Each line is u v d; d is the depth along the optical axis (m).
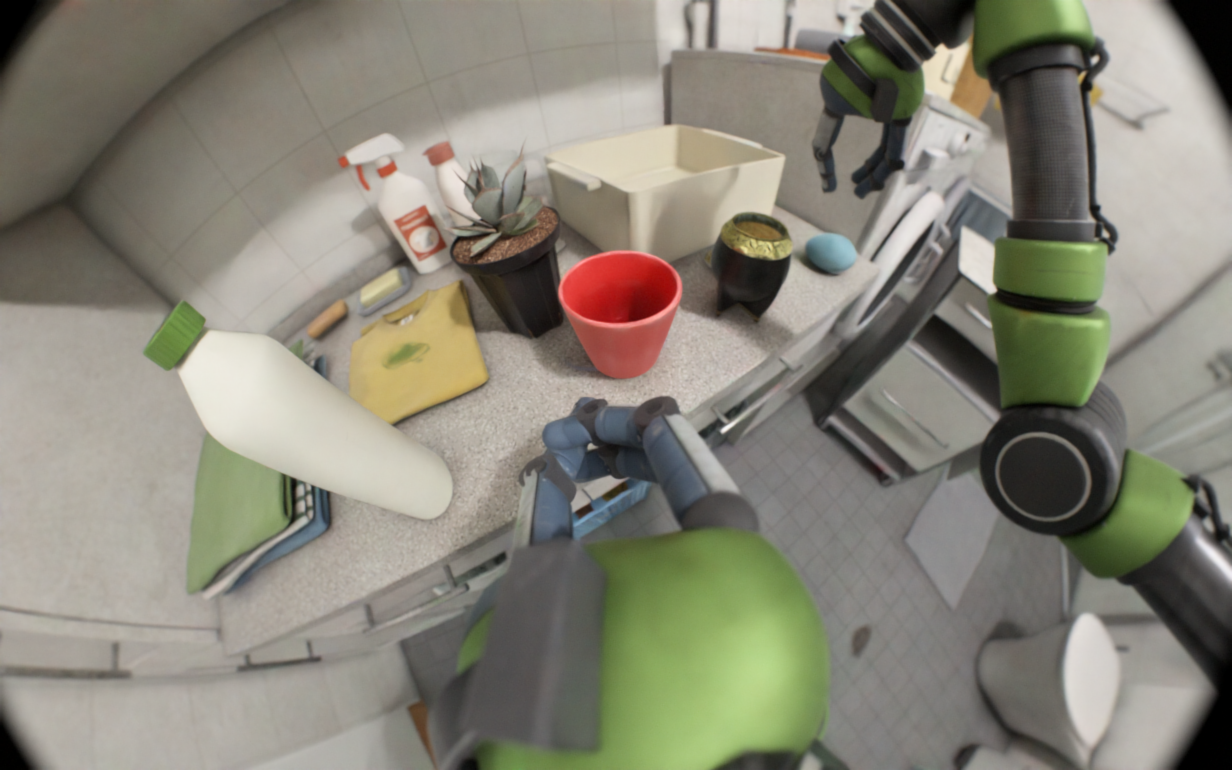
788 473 1.055
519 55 0.359
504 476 0.266
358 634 0.424
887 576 0.764
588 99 0.483
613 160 0.484
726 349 0.314
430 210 0.407
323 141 0.299
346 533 0.245
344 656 0.583
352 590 0.212
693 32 0.409
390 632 0.592
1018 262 0.080
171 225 0.191
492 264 0.238
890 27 0.072
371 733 0.488
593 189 0.326
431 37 0.269
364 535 0.243
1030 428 0.088
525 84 0.409
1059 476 0.066
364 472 0.161
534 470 0.124
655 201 0.310
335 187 0.366
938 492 0.858
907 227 0.373
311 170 0.319
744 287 0.273
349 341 0.417
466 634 0.055
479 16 0.275
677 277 0.241
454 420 0.306
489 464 0.274
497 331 0.371
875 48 0.092
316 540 0.241
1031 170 0.053
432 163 0.281
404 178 0.351
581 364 0.325
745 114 0.417
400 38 0.247
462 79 0.351
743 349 0.311
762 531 0.959
